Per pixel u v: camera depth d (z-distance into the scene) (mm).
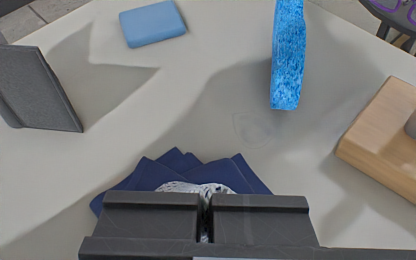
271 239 88
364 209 299
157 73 401
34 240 298
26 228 305
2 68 293
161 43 429
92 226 303
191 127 356
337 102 365
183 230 91
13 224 307
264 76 390
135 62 412
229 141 345
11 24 1915
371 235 287
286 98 318
